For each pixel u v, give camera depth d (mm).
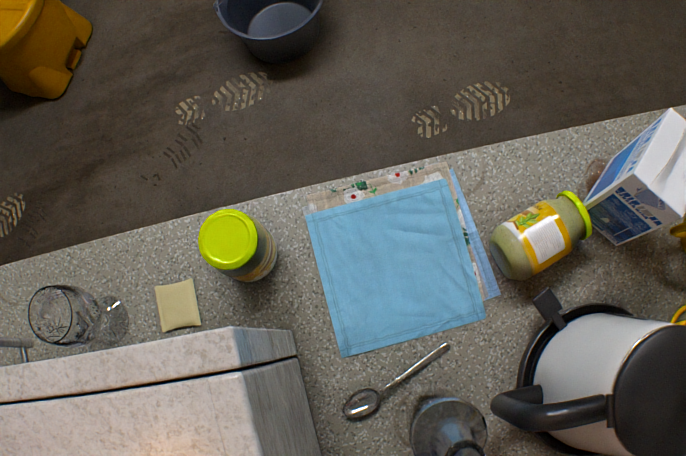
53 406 360
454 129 1603
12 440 356
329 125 1628
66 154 1672
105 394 361
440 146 1596
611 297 612
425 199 644
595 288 615
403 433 598
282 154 1620
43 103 1720
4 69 1478
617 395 386
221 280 645
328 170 1602
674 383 378
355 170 1597
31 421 358
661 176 461
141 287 649
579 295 615
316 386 615
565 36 1645
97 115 1691
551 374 523
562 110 1596
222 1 1482
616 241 611
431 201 643
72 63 1712
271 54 1604
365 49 1671
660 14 1647
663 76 1600
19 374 368
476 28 1666
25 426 358
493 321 617
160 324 639
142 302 646
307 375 618
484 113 1608
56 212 1634
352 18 1696
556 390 503
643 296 609
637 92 1594
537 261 568
